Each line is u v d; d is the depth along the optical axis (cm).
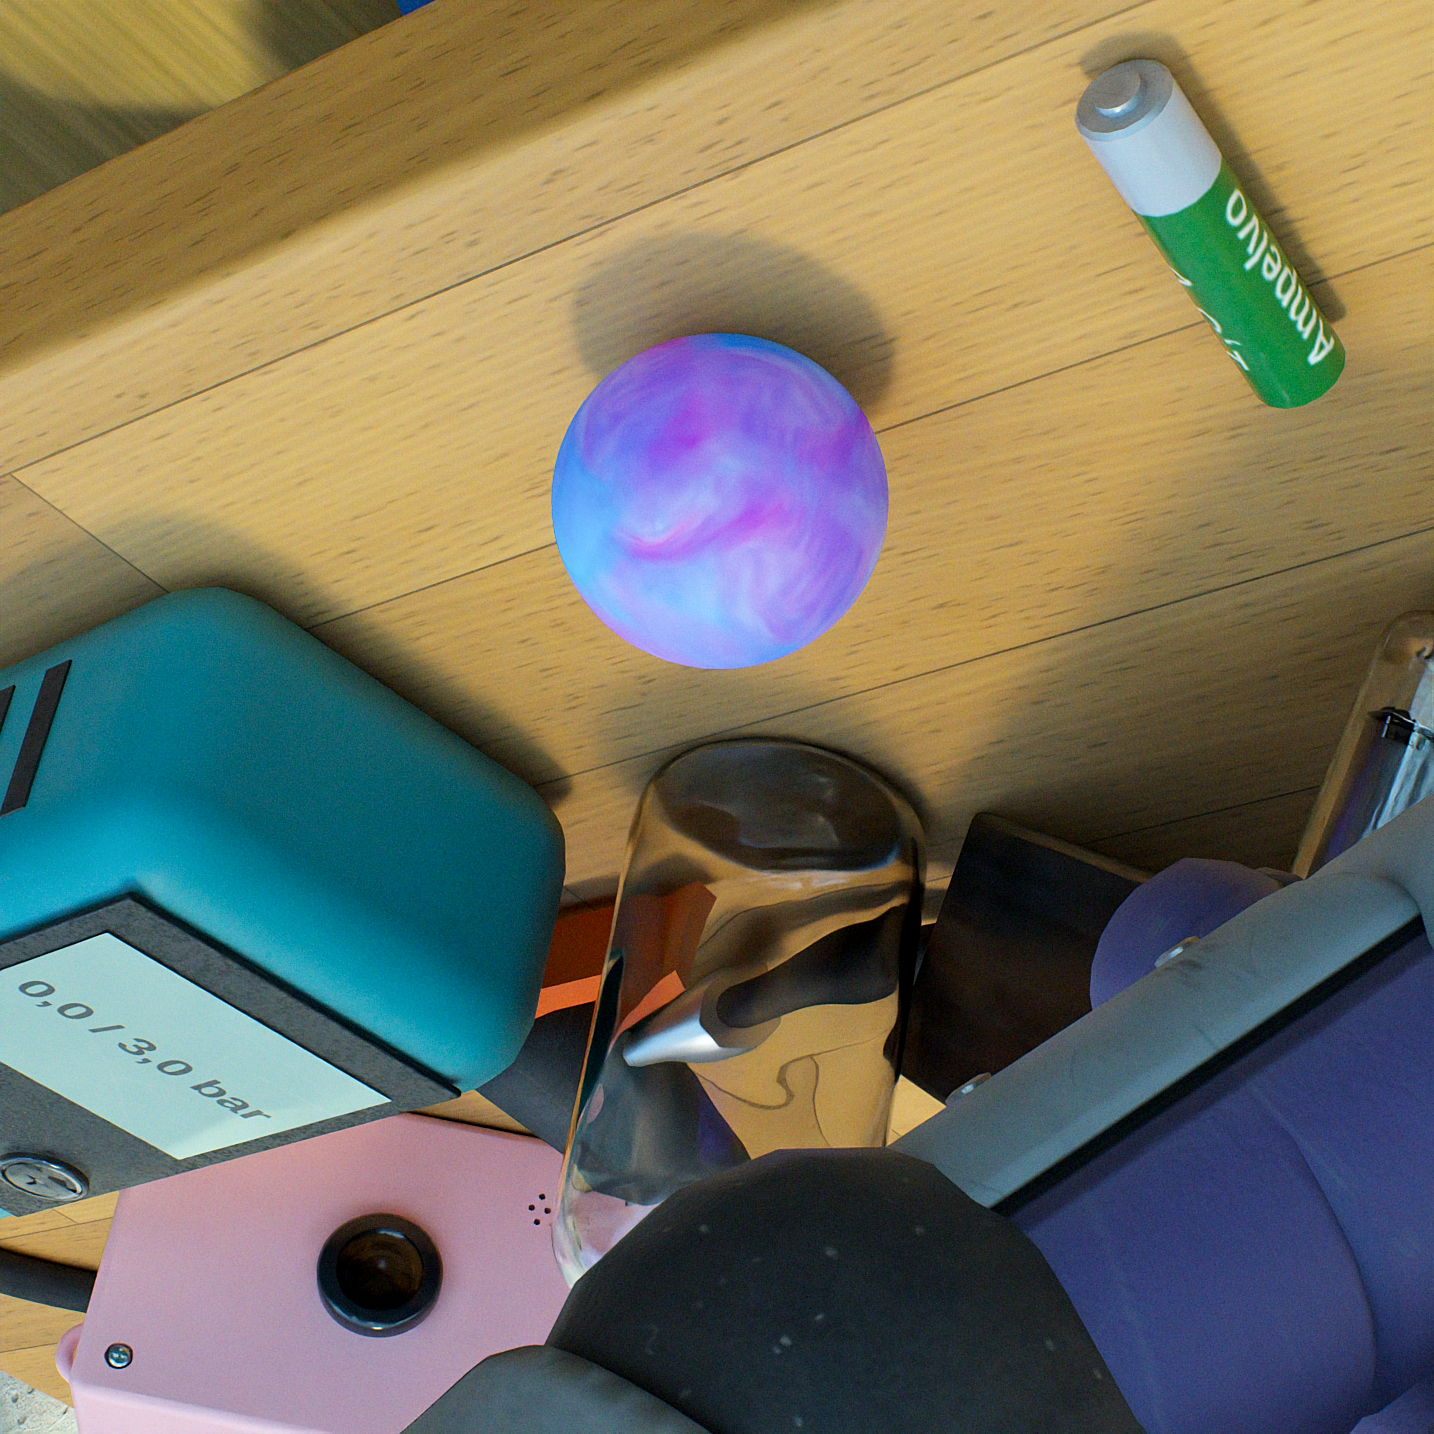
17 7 72.4
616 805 44.1
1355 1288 12.3
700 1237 11.9
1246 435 35.3
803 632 34.1
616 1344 11.7
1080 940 37.5
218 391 37.6
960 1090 13.0
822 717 41.4
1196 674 39.3
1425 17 29.8
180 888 38.6
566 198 33.8
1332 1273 12.2
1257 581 37.5
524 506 38.6
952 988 41.1
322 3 80.9
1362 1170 12.3
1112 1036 12.7
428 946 40.7
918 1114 50.5
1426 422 34.6
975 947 40.8
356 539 39.7
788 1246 11.7
